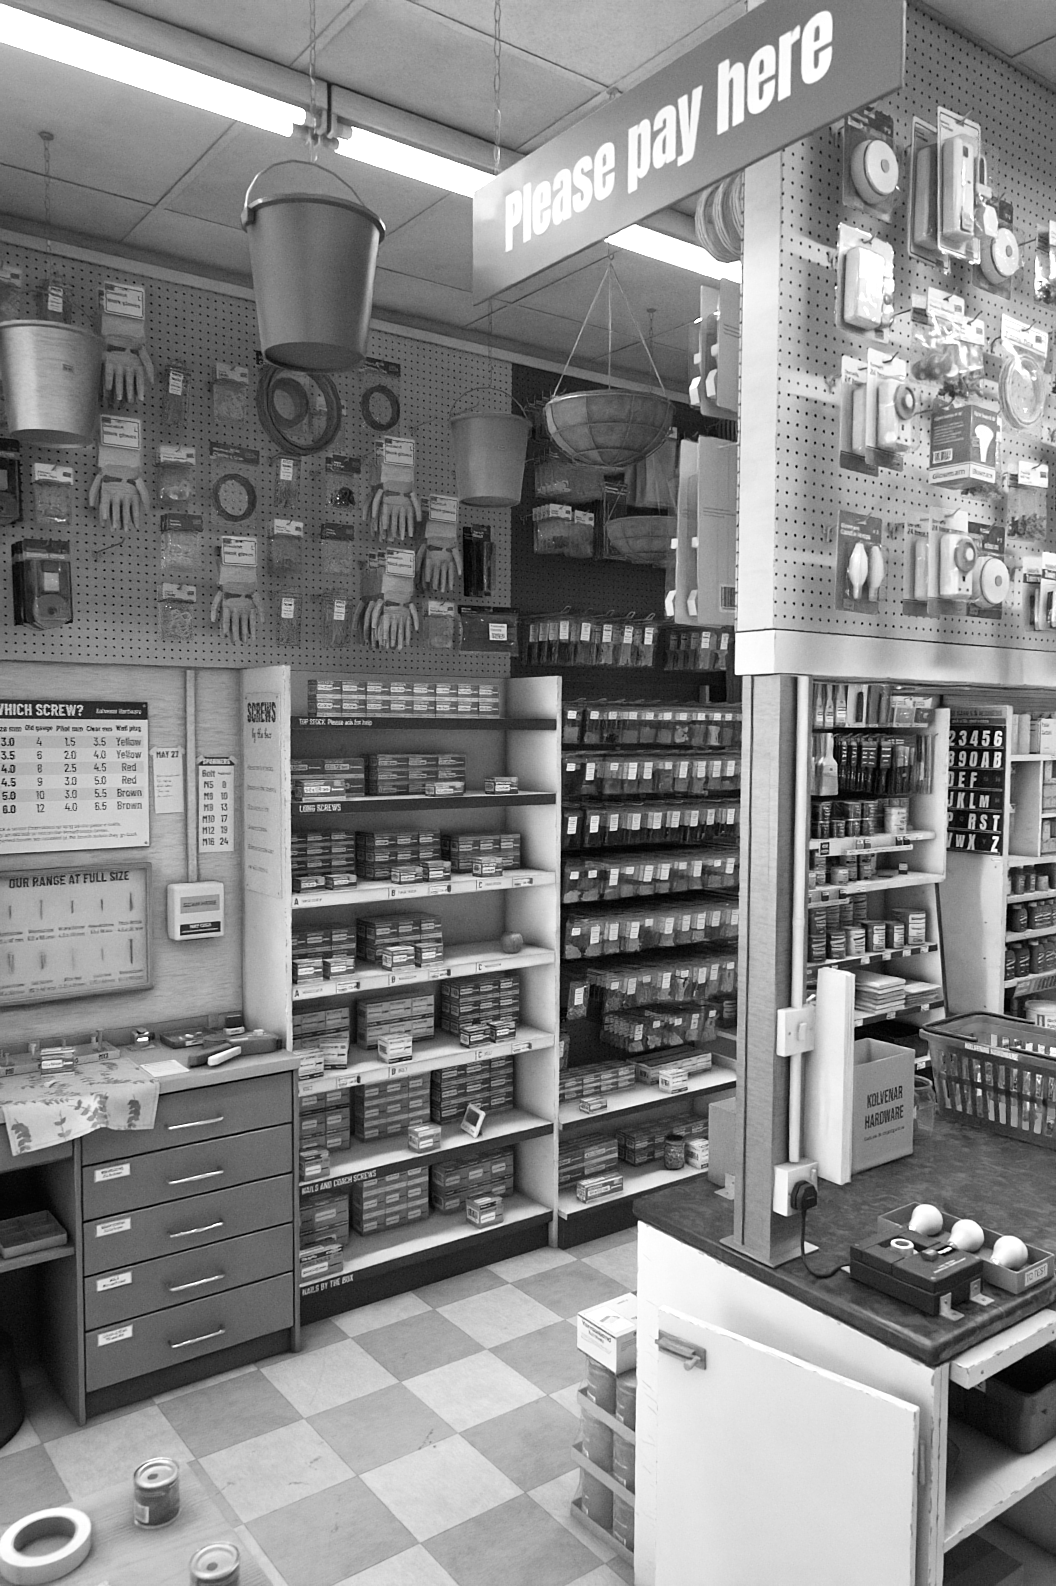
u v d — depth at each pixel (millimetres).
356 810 3641
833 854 5077
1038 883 5978
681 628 4769
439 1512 2786
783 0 1504
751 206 2152
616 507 4363
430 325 4083
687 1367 2124
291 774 3678
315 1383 3330
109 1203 3136
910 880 5340
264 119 2556
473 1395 3275
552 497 4414
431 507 3867
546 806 4154
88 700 3456
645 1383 2491
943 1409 1936
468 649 4014
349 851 3814
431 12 2317
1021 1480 2167
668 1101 4477
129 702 3518
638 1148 4622
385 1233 3996
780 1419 2051
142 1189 3188
